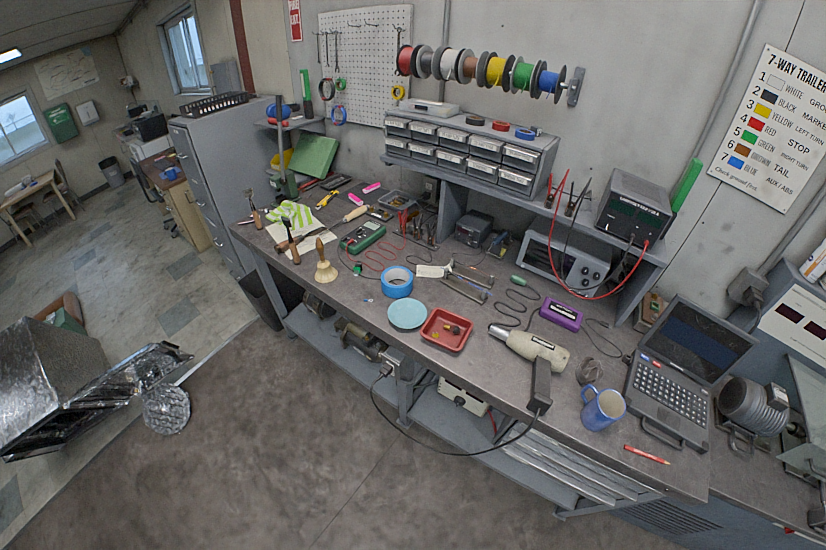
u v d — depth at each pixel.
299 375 1.640
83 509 0.828
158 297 1.963
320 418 1.467
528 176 0.782
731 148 0.570
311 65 1.231
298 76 1.318
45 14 0.922
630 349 0.821
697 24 0.455
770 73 0.402
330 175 1.564
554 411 0.679
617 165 0.817
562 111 0.819
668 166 0.720
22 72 1.657
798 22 0.290
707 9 0.417
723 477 0.555
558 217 0.791
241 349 1.722
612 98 0.708
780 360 0.650
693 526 0.767
